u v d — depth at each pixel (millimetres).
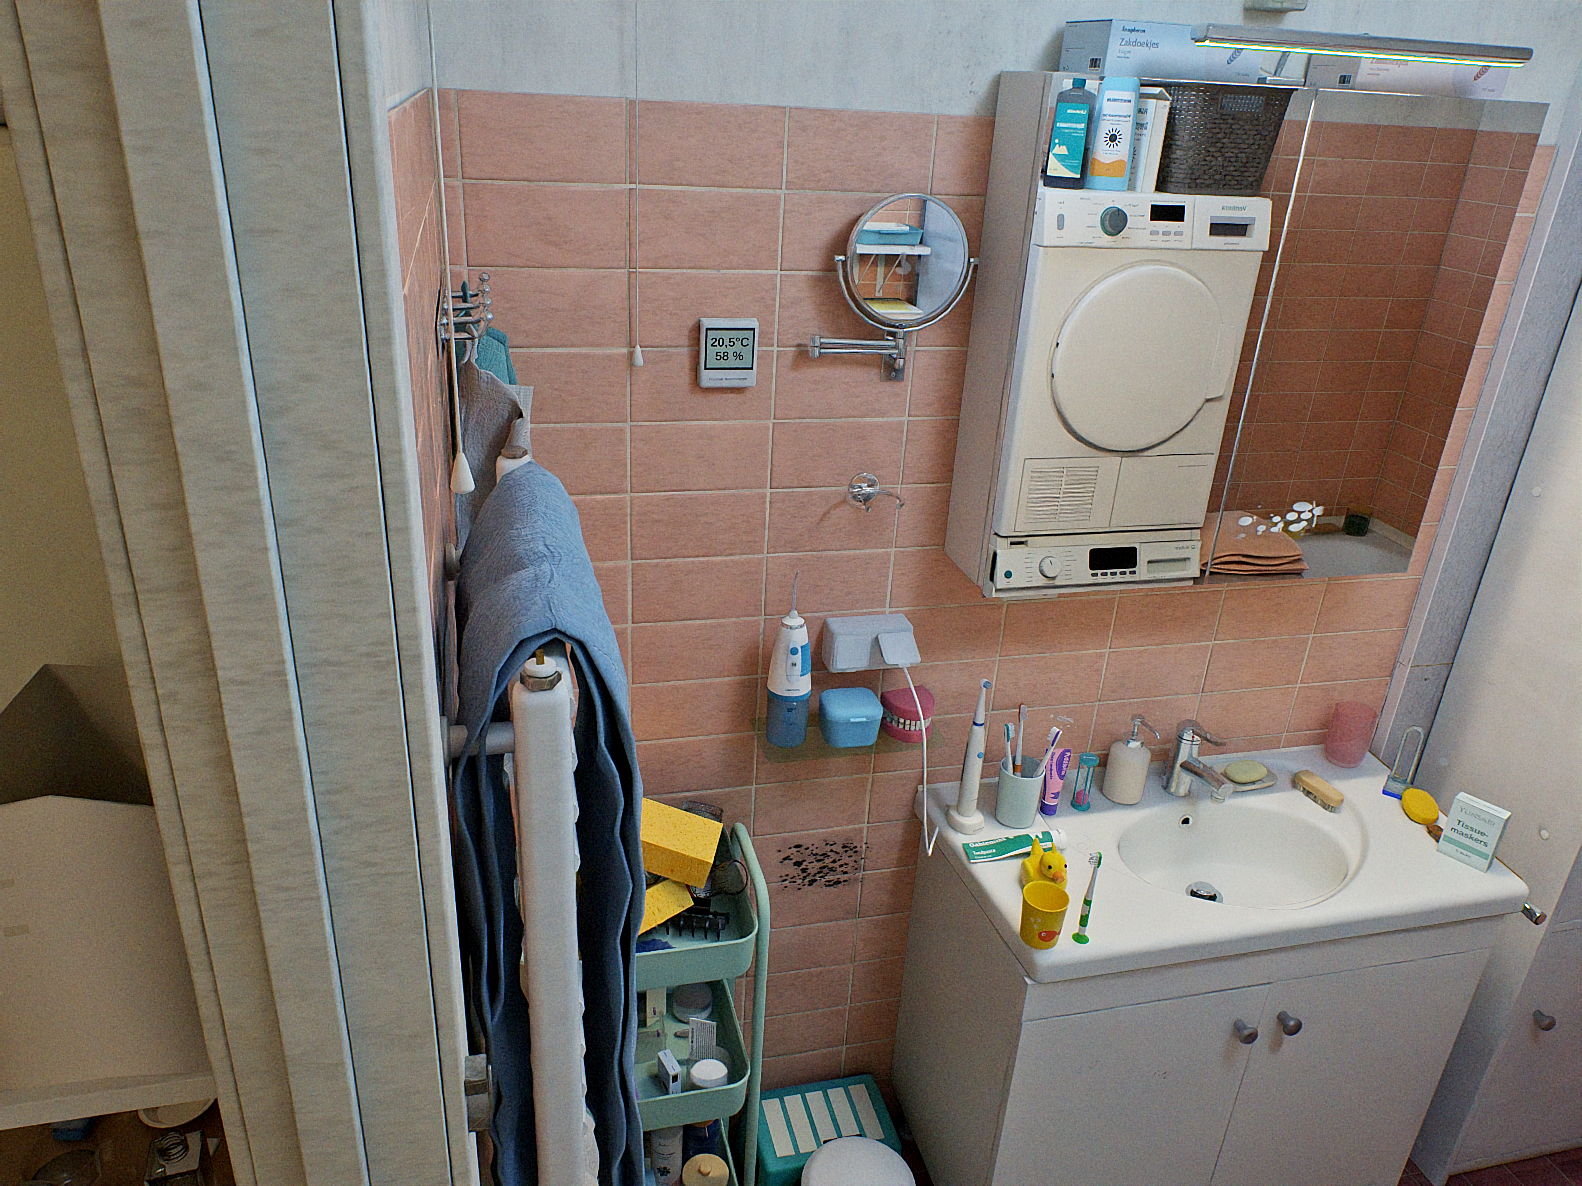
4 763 680
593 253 1457
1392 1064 1910
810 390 1606
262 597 473
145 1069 677
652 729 1776
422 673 522
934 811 1899
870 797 1939
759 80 1427
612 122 1398
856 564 1742
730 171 1456
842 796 1923
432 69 665
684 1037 1893
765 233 1500
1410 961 1805
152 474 453
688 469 1611
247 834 516
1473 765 2068
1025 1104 1718
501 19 1330
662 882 1651
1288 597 1979
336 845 544
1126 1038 1712
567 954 775
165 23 383
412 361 745
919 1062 2069
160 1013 663
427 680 525
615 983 882
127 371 436
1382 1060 1898
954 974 1877
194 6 386
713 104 1419
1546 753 1921
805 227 1509
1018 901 1693
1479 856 1815
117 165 407
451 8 1314
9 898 618
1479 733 2051
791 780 1883
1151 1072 1761
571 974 784
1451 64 1504
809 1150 2015
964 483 1674
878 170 1502
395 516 488
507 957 909
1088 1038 1690
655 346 1527
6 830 604
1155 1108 1801
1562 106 1719
